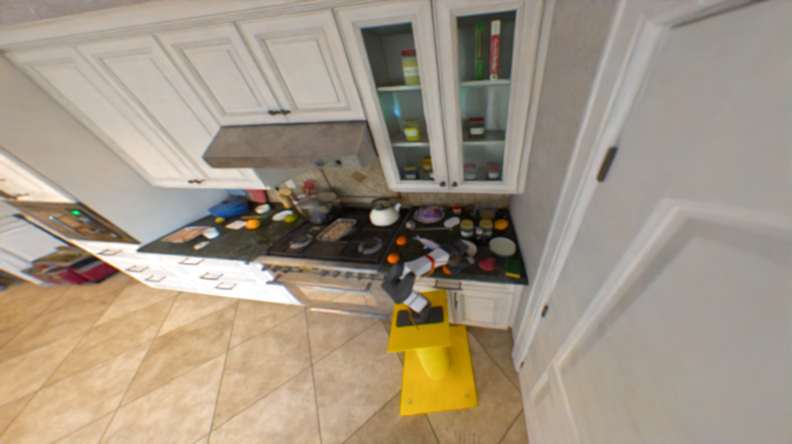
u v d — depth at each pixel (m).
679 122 0.240
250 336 1.432
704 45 0.213
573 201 0.466
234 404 1.112
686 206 0.237
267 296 1.538
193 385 1.198
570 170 0.471
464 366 1.201
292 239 1.313
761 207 0.171
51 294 1.865
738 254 0.188
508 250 1.085
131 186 1.288
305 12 0.688
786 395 0.159
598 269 0.400
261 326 1.492
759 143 0.173
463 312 1.258
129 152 1.209
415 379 1.159
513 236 1.214
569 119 0.525
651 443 0.282
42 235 1.905
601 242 0.390
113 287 1.900
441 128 0.863
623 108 0.321
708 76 0.210
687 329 0.233
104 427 1.058
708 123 0.210
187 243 1.326
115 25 0.791
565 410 0.551
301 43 0.746
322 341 1.377
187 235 1.368
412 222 1.352
